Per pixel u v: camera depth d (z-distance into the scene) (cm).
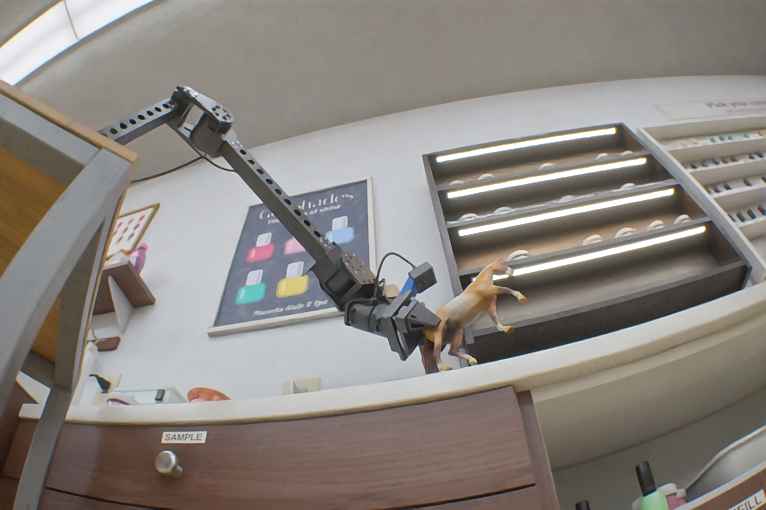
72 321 40.4
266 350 104.3
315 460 43.5
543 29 167.2
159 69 172.4
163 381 102.8
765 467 28.0
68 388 49.0
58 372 46.7
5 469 46.1
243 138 197.3
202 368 103.8
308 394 49.6
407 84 184.5
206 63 173.3
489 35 170.2
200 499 41.4
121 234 169.0
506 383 45.3
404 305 73.4
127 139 66.2
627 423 55.4
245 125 193.3
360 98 188.1
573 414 47.7
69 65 163.7
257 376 98.6
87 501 41.8
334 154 174.3
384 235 127.8
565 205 104.8
